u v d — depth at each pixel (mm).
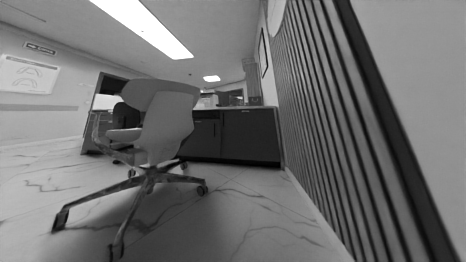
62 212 535
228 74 4540
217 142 1141
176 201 667
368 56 259
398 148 221
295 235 473
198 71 4144
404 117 211
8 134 1761
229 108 1189
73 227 524
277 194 707
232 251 423
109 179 904
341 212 373
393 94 224
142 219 558
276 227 507
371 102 257
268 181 840
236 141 1107
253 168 1035
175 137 644
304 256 405
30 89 1961
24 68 1924
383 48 234
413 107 199
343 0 309
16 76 1851
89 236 484
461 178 159
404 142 211
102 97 1720
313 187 536
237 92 9438
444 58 164
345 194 350
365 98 266
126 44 2448
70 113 2394
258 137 1077
